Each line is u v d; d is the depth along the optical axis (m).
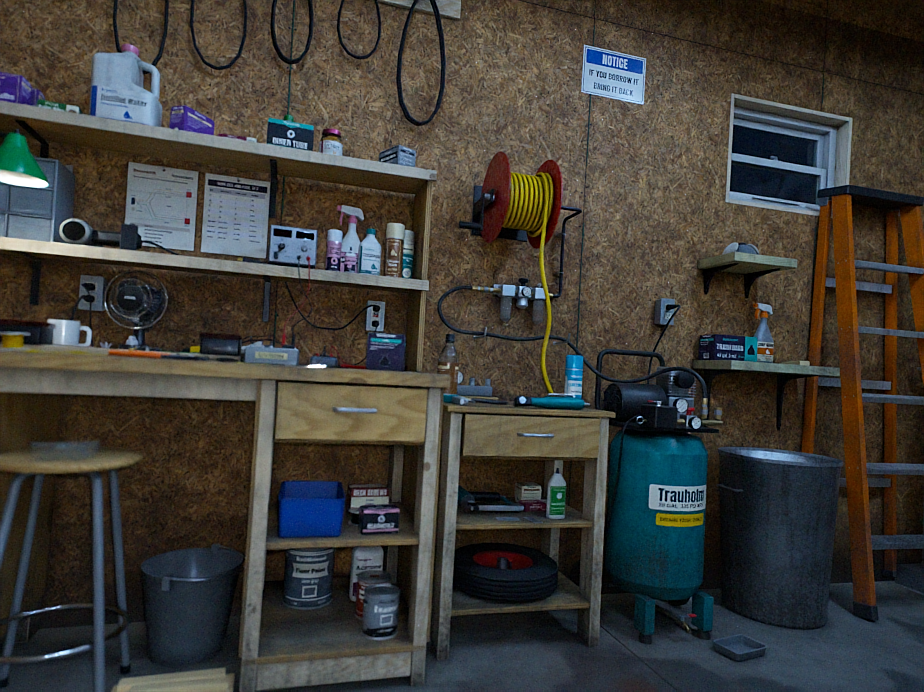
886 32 3.042
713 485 2.737
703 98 2.739
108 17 2.065
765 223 2.831
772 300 2.839
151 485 2.087
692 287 2.715
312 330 2.243
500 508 2.131
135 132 1.829
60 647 1.878
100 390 1.541
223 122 2.163
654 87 2.667
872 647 2.221
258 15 2.200
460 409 1.924
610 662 1.964
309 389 1.650
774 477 2.346
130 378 1.560
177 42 2.124
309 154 1.972
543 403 2.044
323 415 1.660
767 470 2.359
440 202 2.387
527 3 2.499
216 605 1.830
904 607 2.662
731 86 2.782
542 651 2.012
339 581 2.215
